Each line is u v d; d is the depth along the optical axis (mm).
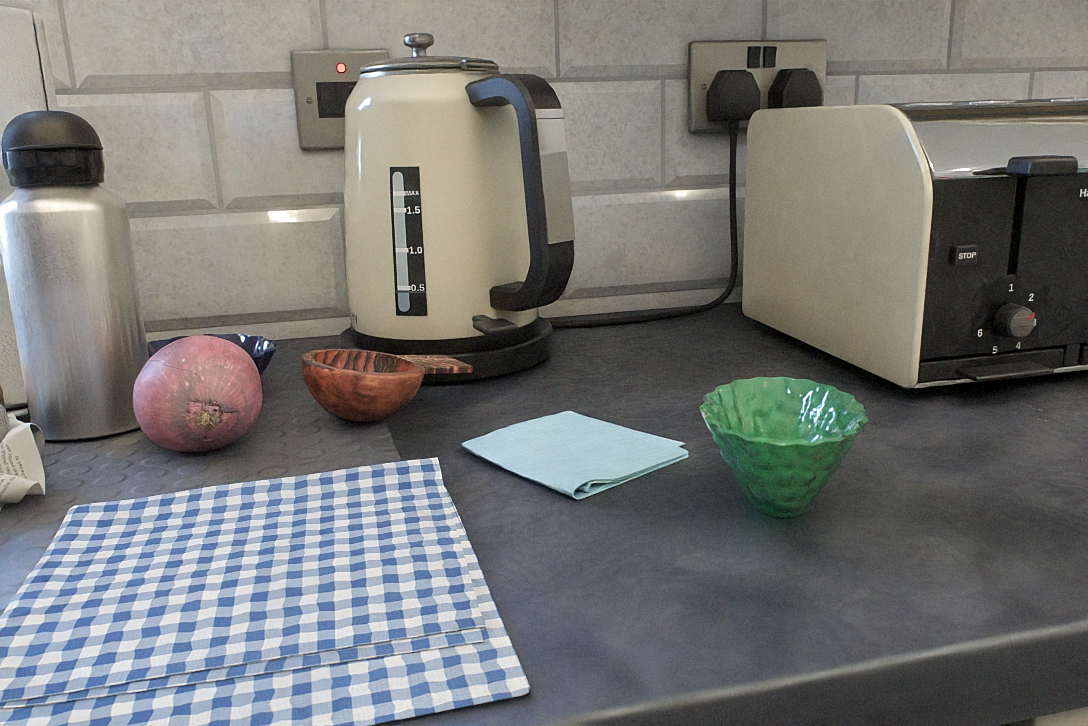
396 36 799
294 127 799
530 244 635
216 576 384
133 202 784
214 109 782
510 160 679
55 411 561
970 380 609
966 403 599
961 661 329
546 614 360
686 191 904
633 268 908
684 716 306
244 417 529
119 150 771
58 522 453
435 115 641
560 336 820
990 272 588
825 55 888
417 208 651
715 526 432
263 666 326
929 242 572
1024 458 503
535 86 618
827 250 679
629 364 720
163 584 379
